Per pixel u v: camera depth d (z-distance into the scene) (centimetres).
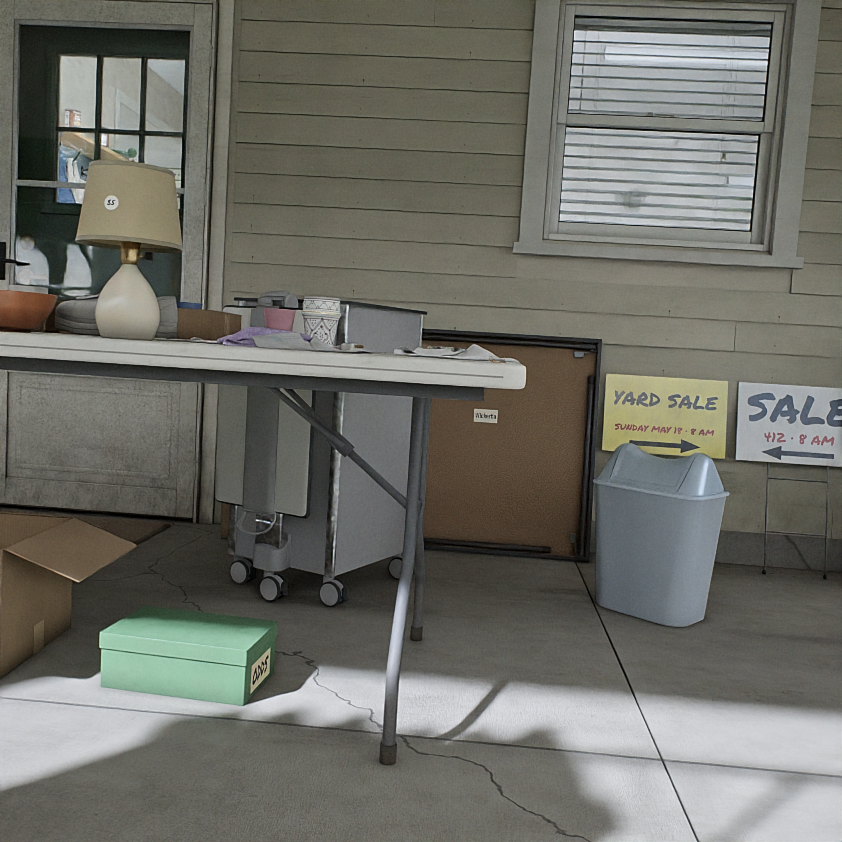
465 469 320.9
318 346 162.9
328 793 141.9
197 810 134.4
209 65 321.5
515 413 321.3
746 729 177.3
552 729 171.5
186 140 325.7
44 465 341.3
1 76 328.4
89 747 152.4
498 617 242.0
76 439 339.5
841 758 166.6
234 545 258.3
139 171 149.9
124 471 339.0
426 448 192.3
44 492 341.3
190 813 133.4
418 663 202.9
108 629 179.1
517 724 172.8
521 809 140.6
